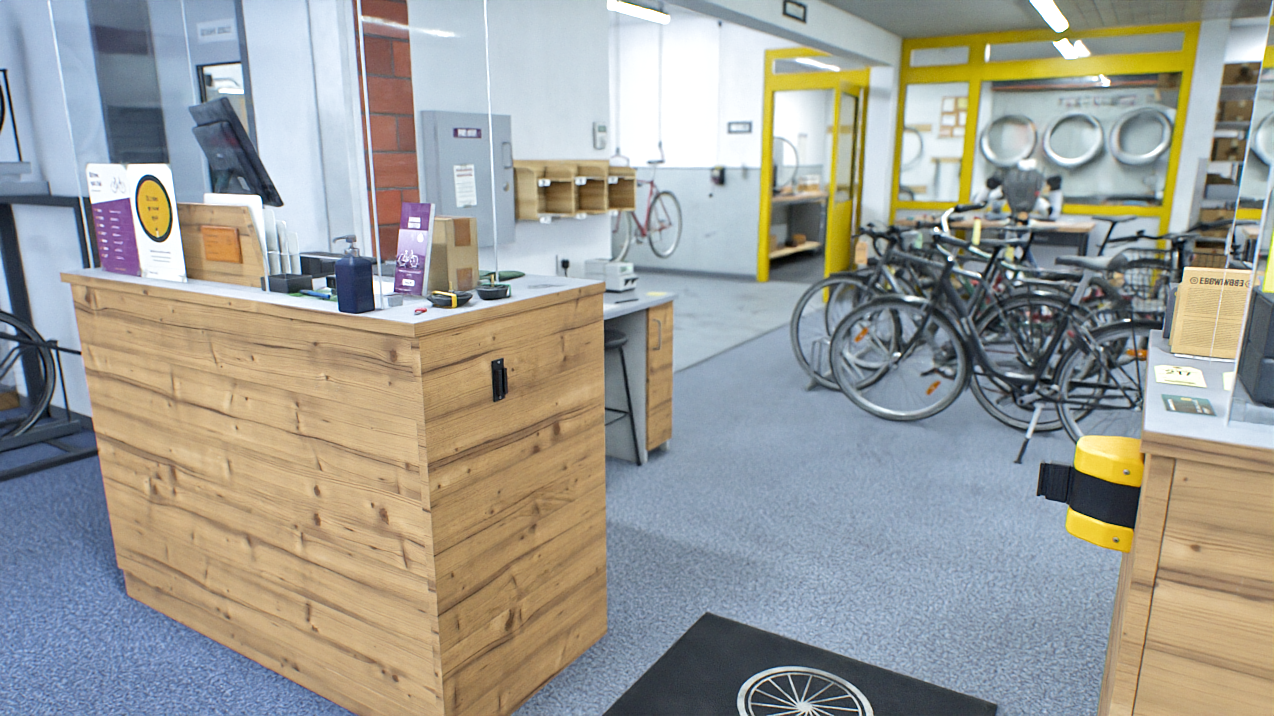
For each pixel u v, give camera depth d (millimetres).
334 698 2085
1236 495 947
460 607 1828
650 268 9950
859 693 2117
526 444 1956
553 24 3492
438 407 1689
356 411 1775
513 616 2000
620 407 3735
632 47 9458
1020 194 6727
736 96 8914
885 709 2055
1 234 4114
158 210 2106
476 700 1919
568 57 3606
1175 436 952
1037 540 2976
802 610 2516
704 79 9070
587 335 2115
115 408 2359
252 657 2264
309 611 2039
